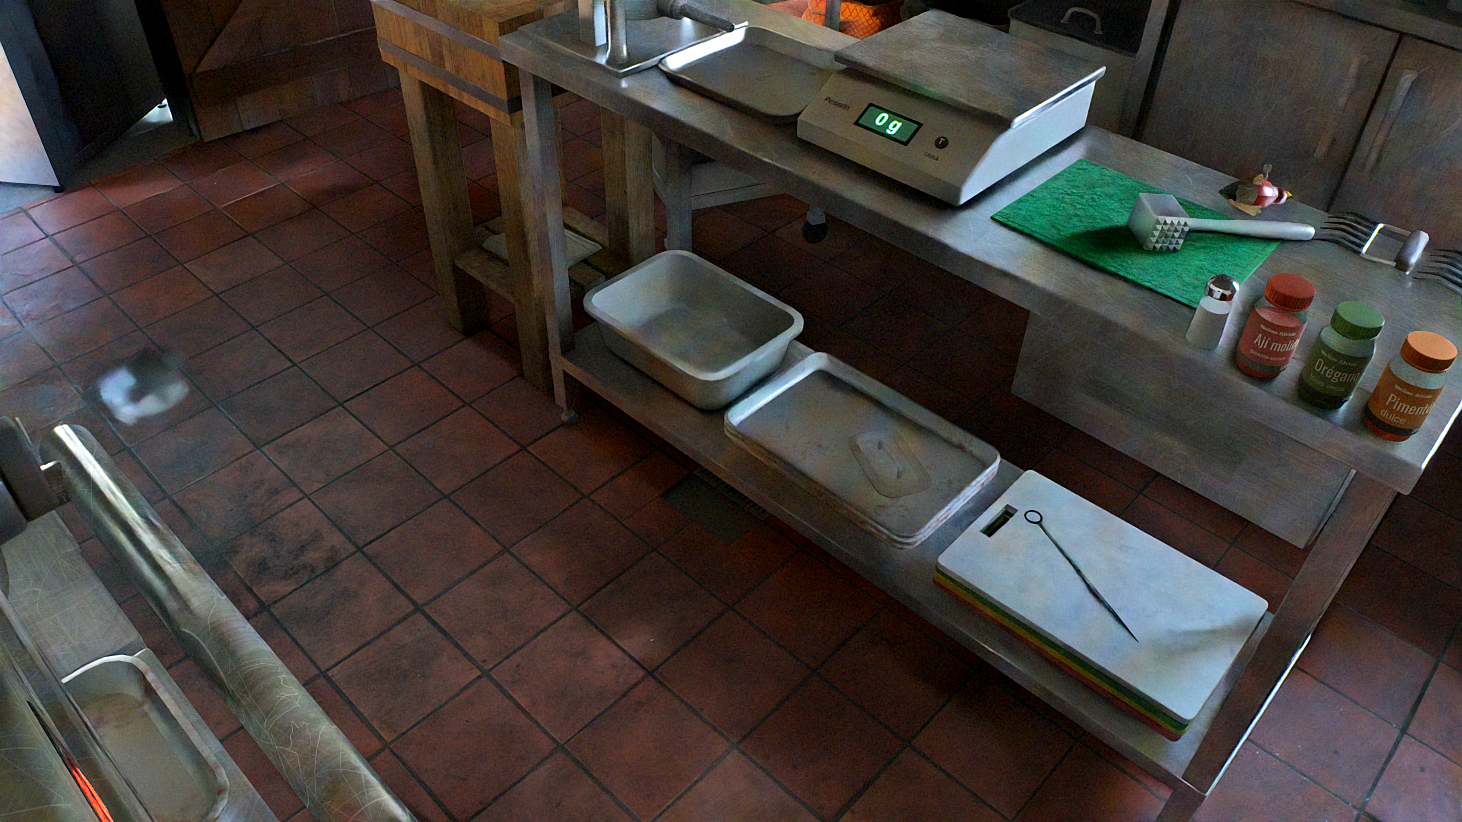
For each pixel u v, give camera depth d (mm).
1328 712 1835
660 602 2010
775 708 1840
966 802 1709
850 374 2137
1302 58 2165
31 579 885
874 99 1467
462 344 2599
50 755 199
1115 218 1375
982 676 1892
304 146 3363
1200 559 2101
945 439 2017
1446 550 2123
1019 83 1436
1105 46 2958
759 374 2146
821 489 1895
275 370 2515
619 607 2000
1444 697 1858
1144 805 1704
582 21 1740
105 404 2414
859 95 1479
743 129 1559
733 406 2039
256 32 3279
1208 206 1413
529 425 2380
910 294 2778
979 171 1370
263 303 2719
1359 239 1347
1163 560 1757
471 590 2027
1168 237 1296
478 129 3454
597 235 2562
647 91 1653
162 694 778
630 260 2462
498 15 1887
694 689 1866
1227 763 1540
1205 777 1486
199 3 3129
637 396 2150
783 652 1927
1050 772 1751
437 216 2423
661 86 1668
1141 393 1259
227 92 3303
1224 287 1122
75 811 188
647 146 2319
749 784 1731
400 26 2103
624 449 2324
